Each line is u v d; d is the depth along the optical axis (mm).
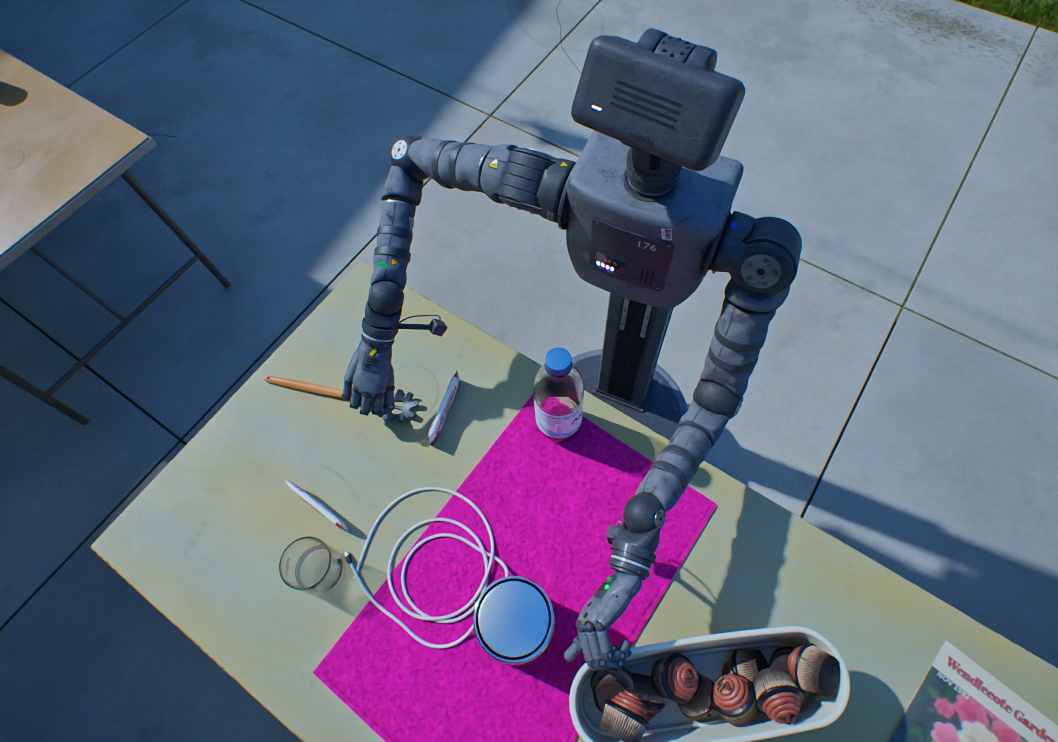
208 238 2441
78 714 1704
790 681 897
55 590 1856
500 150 984
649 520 916
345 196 2512
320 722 1012
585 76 728
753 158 2520
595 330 2186
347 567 1121
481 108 2710
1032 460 1919
